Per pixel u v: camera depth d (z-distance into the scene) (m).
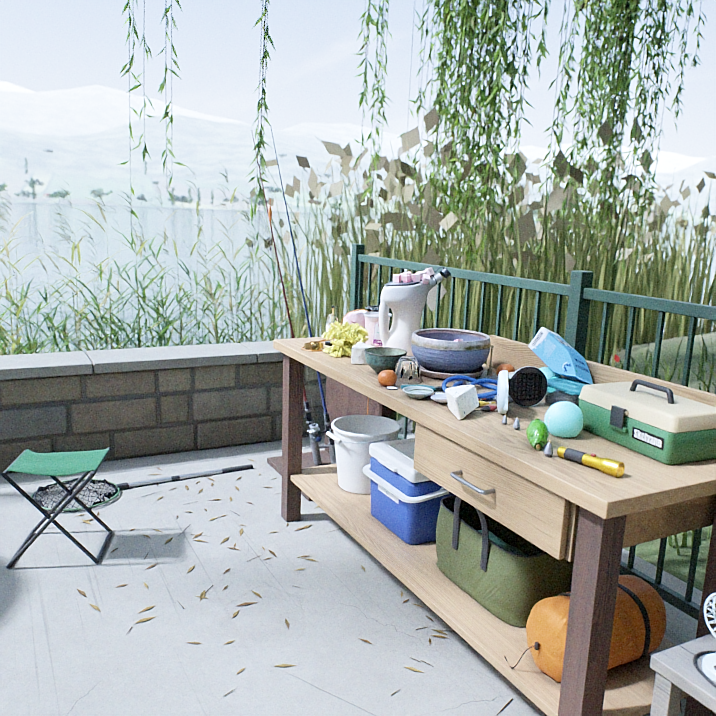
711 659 1.441
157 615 2.412
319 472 3.167
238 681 2.091
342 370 2.520
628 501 1.455
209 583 2.629
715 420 1.674
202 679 2.094
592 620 1.533
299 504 3.177
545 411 2.080
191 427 4.003
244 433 4.155
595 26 7.135
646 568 2.865
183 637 2.295
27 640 2.249
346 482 2.951
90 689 2.033
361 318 3.009
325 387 4.354
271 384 4.194
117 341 5.875
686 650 1.496
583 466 1.626
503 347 2.588
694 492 1.551
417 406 2.083
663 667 1.450
